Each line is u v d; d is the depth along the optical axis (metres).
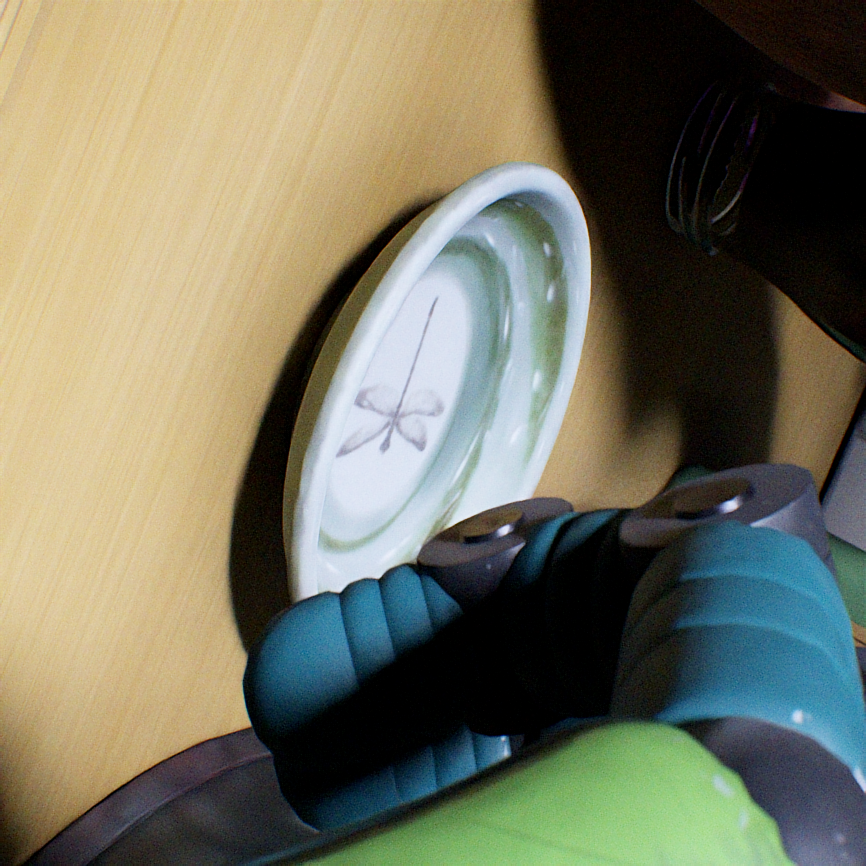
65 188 0.243
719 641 0.089
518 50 0.339
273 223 0.290
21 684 0.278
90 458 0.271
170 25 0.249
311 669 0.123
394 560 0.351
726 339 0.514
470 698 0.124
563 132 0.369
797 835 0.074
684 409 0.506
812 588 0.099
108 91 0.243
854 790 0.077
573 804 0.071
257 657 0.126
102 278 0.257
